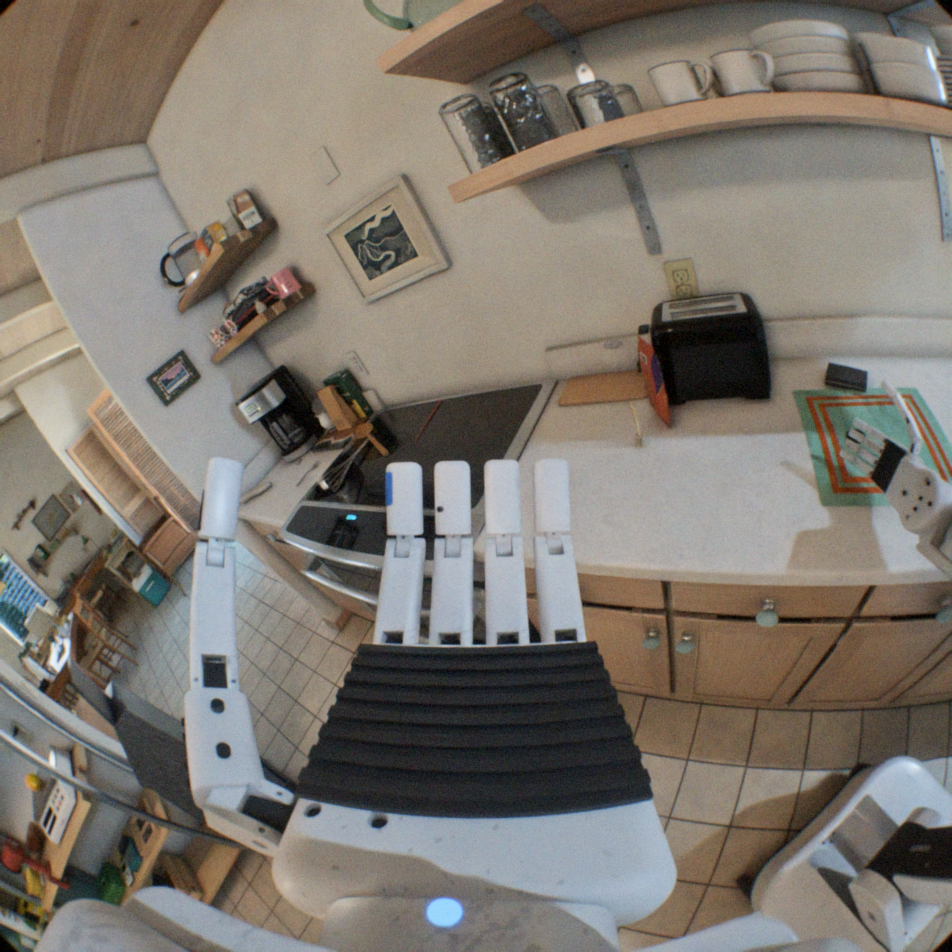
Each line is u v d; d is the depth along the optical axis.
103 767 0.814
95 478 2.989
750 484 0.567
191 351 1.375
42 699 0.705
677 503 0.618
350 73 0.628
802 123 0.359
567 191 0.735
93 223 0.863
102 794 0.601
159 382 1.251
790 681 0.664
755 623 0.572
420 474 0.158
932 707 0.470
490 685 0.092
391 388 1.493
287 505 1.311
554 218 0.799
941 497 0.219
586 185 0.707
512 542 0.152
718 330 0.642
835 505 0.446
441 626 0.129
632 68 0.453
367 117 0.730
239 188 1.019
